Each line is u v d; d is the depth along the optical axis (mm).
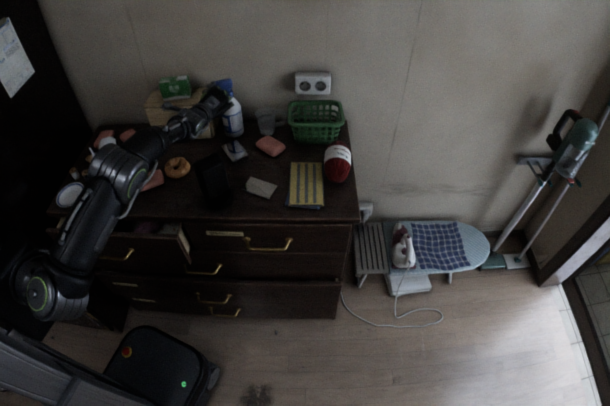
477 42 986
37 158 925
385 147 1342
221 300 1267
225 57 1049
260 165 1061
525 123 1226
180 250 931
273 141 1100
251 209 939
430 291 1619
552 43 955
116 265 1136
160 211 930
